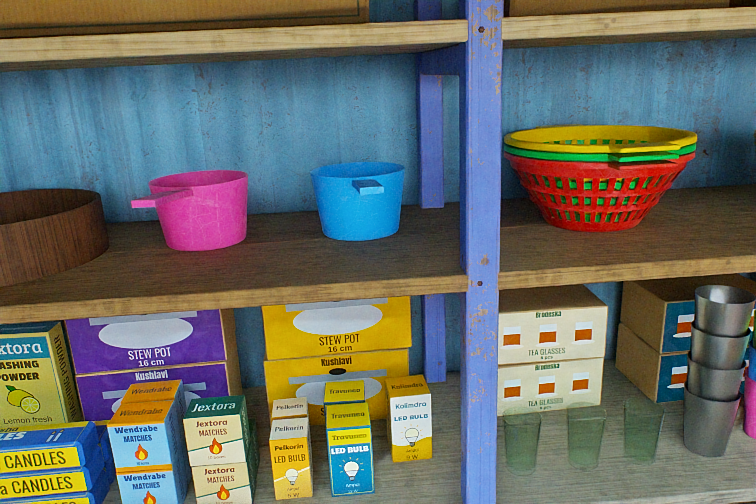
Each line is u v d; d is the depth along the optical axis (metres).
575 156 0.768
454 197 1.099
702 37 0.902
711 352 0.848
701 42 1.054
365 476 0.847
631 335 1.102
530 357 1.004
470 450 0.777
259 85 1.019
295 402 0.916
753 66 1.068
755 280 1.196
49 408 1.026
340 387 0.926
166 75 1.004
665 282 1.073
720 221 0.881
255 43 0.615
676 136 0.877
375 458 0.934
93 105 1.006
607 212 0.833
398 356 1.004
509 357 1.001
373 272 0.731
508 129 1.064
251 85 1.014
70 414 1.044
